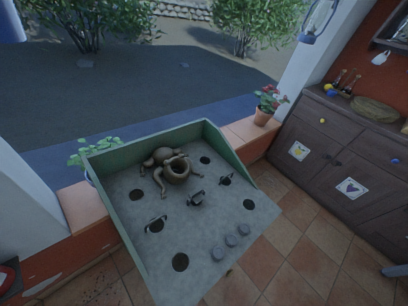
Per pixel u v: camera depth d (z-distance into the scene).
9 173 0.476
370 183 1.354
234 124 1.542
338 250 1.466
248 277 1.195
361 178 1.384
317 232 1.542
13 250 0.625
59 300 0.957
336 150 1.429
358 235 1.608
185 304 0.418
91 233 0.851
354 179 1.422
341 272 1.348
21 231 0.592
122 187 0.593
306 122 1.521
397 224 1.340
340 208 1.588
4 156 0.507
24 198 0.523
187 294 0.432
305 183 1.753
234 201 0.644
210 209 0.603
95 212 0.808
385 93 1.411
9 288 0.589
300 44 1.364
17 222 0.561
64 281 0.973
